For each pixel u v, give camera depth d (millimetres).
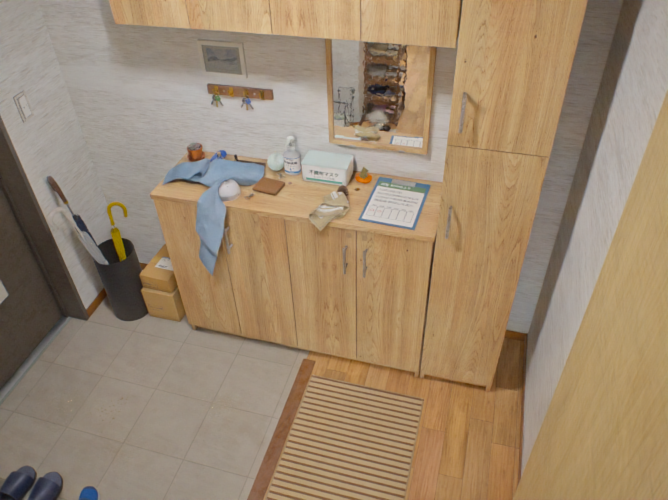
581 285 1853
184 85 2587
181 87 2599
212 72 2484
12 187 2657
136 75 2625
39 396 2841
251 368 2936
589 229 1869
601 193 1774
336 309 2672
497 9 1643
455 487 2421
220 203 2419
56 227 2685
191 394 2826
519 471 2427
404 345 2701
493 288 2322
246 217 2456
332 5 1832
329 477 2470
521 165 1938
